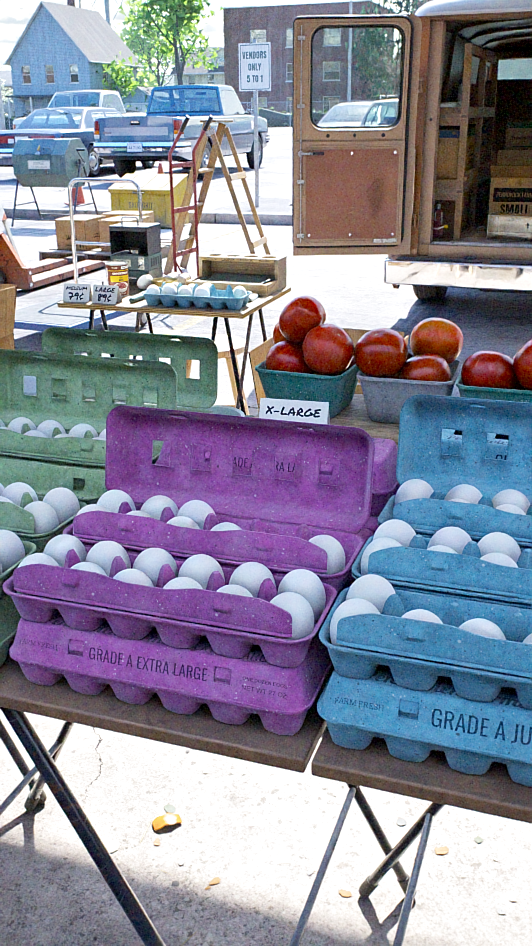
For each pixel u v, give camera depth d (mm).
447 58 6394
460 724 750
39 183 11144
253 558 891
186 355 1416
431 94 5258
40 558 867
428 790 762
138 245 3082
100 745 1979
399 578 847
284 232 10496
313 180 5237
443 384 1314
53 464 1186
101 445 1172
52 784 984
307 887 1609
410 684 757
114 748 1969
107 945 1501
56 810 1795
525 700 728
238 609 784
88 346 1467
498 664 717
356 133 5159
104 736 2008
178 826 1751
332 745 812
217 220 11417
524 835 1718
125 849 1697
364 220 5321
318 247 5422
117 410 1031
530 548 916
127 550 937
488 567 818
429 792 762
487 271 5269
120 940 1510
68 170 10888
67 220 8425
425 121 5306
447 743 753
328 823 1753
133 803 1811
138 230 2951
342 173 5225
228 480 1035
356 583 813
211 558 867
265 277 2951
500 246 5403
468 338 5481
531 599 857
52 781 983
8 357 1347
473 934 1513
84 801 1818
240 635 783
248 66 12577
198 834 1731
